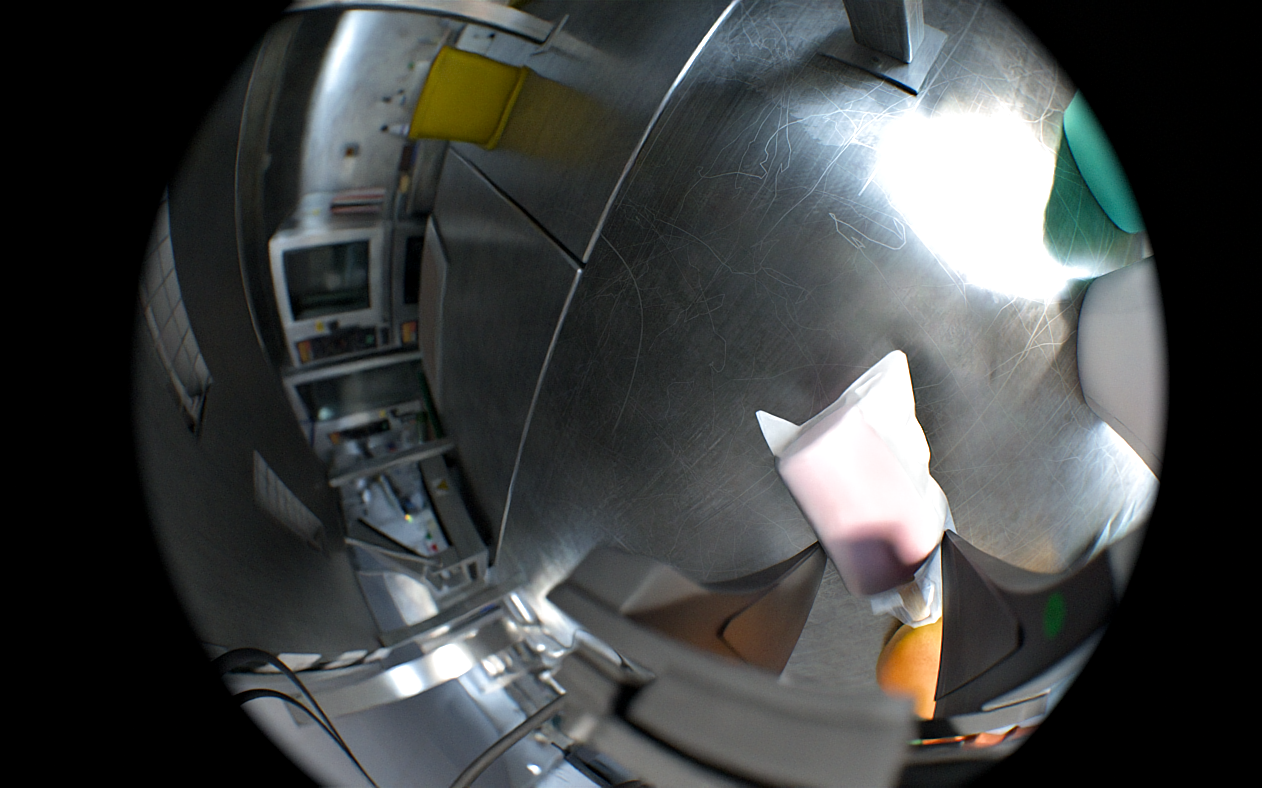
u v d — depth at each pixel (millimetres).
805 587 83
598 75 152
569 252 218
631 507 216
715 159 122
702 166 127
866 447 79
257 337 158
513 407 324
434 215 538
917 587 70
